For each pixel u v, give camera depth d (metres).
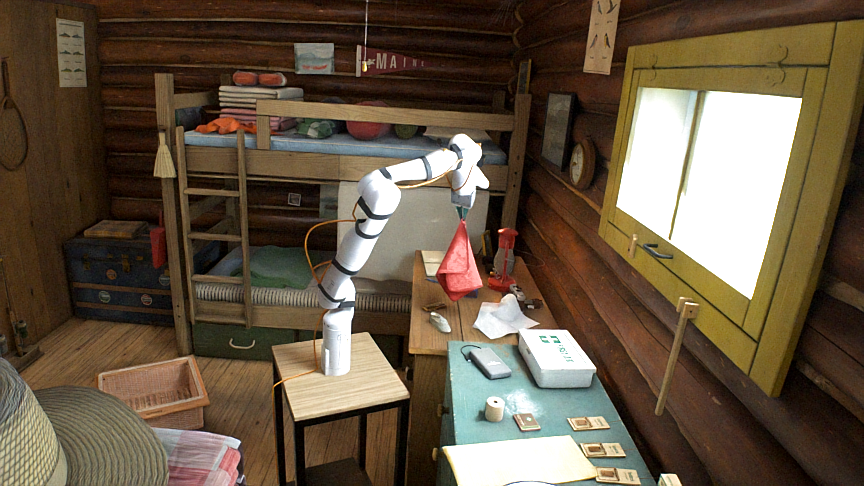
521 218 2.991
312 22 3.495
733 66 0.916
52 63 3.041
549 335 1.560
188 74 3.564
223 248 3.998
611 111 1.708
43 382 2.694
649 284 1.267
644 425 1.230
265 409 2.686
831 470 0.627
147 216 3.897
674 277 1.088
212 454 0.527
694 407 1.019
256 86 3.128
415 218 3.922
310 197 3.835
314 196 3.836
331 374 1.669
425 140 3.082
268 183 3.849
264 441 2.446
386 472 2.310
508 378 1.434
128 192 3.843
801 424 0.704
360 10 3.433
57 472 0.416
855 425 0.631
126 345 3.171
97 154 3.642
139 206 3.877
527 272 2.523
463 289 1.872
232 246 3.852
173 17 3.478
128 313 3.425
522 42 3.321
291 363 1.723
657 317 1.312
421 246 3.962
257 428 2.534
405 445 1.661
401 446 1.656
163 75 2.586
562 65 2.352
